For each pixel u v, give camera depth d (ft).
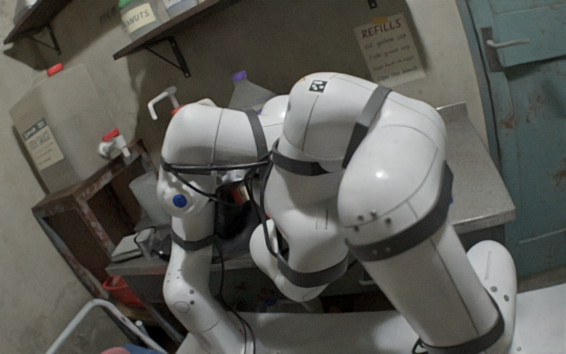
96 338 3.964
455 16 2.632
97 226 3.307
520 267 3.873
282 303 3.434
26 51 3.787
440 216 0.727
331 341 2.169
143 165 4.254
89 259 4.276
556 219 3.438
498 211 1.802
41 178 3.842
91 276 4.227
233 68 3.463
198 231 2.126
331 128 1.054
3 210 3.226
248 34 3.248
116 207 4.811
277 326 2.485
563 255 3.584
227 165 1.576
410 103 1.016
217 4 2.604
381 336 2.037
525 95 2.945
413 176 0.754
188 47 3.468
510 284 1.005
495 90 3.005
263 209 1.420
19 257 3.288
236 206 2.547
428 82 3.007
